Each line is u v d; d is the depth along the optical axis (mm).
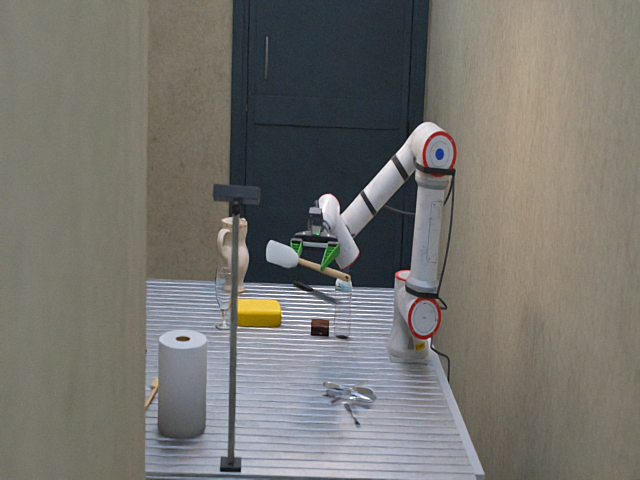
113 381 1843
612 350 2947
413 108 5935
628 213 2848
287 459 3079
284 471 3005
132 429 2214
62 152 1257
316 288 4497
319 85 5892
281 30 5827
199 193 5950
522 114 3930
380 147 5972
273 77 5869
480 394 4505
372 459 3100
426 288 3611
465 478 3023
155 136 5881
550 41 3595
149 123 5866
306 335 3993
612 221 2968
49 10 1152
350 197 6011
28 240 1062
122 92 1892
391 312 4268
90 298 1527
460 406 4895
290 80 5877
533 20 3809
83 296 1456
